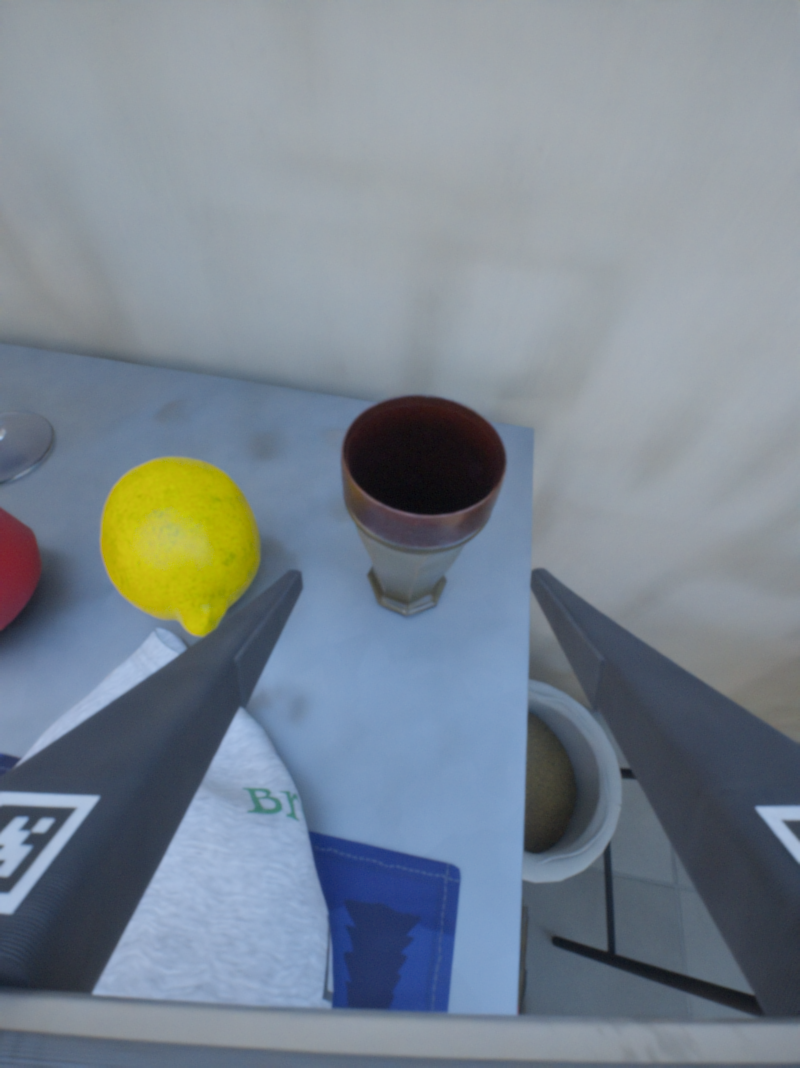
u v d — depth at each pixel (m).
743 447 0.342
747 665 0.660
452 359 0.328
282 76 0.214
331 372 0.359
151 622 0.244
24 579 0.219
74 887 0.050
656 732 0.073
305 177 0.249
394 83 0.209
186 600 0.202
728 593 0.512
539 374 0.325
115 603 0.249
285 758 0.210
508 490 0.306
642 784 0.077
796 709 0.770
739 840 0.054
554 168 0.224
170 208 0.276
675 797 0.067
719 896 0.057
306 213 0.264
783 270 0.241
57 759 0.067
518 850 0.194
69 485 0.292
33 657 0.230
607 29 0.182
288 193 0.257
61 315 0.361
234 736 0.199
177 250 0.298
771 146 0.201
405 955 0.173
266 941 0.149
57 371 0.354
